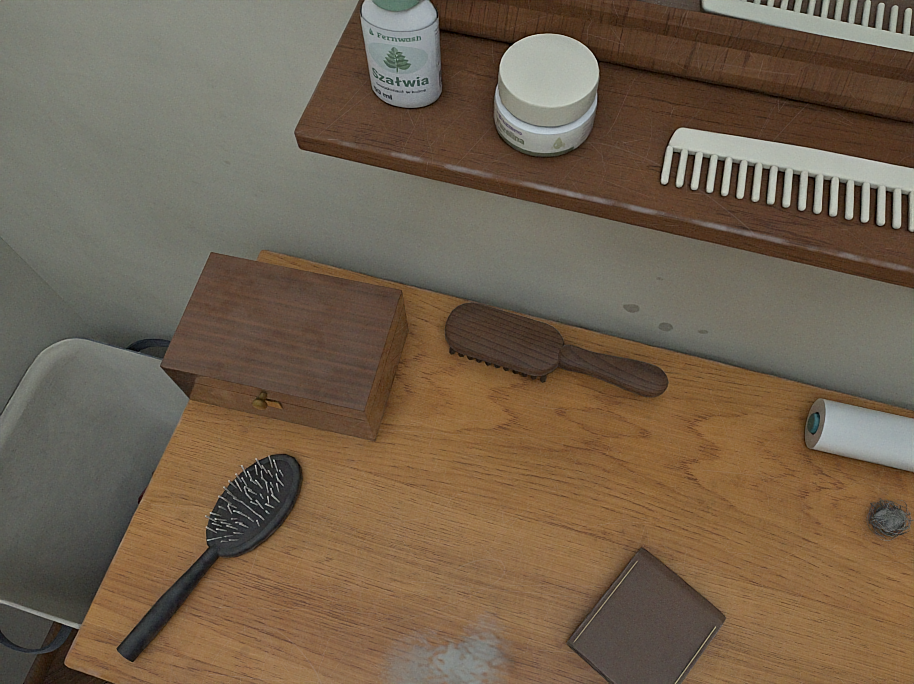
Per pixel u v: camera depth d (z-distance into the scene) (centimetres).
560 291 80.8
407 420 77.2
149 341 126.9
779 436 75.8
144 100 71.8
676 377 78.7
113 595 70.2
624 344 80.5
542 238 73.1
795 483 73.7
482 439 76.2
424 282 87.7
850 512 72.4
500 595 69.6
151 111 73.1
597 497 73.4
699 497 73.3
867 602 68.8
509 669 66.9
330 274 84.8
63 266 116.2
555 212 68.9
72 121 78.8
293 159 73.4
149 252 102.4
